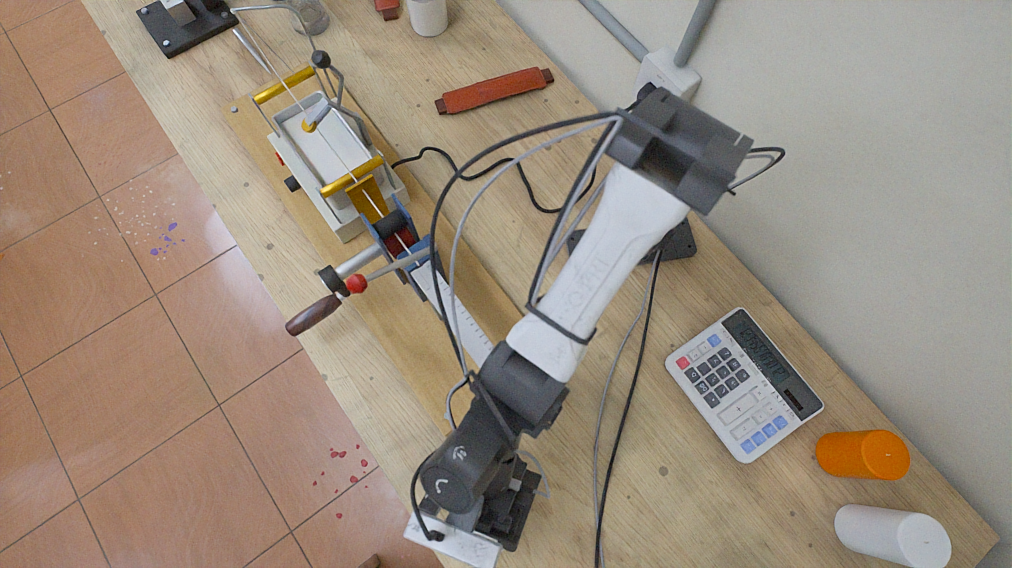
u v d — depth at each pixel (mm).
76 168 1840
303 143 744
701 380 733
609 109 902
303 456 1554
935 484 713
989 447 647
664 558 676
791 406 716
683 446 721
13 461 1532
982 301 541
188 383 1614
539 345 437
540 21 918
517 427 477
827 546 685
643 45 736
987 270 517
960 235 519
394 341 740
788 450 722
